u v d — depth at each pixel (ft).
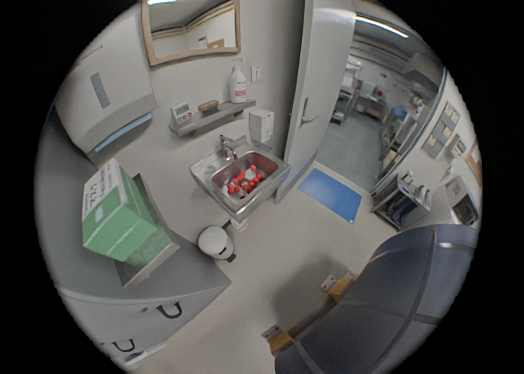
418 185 3.121
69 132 0.318
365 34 3.962
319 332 1.267
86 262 0.280
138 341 0.675
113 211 0.395
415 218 3.262
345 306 1.444
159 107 1.128
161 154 1.480
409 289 0.745
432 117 1.633
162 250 0.584
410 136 3.423
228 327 2.505
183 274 1.323
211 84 1.415
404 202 3.595
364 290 1.414
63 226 0.214
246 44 1.285
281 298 3.027
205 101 1.520
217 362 1.762
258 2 0.757
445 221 1.592
